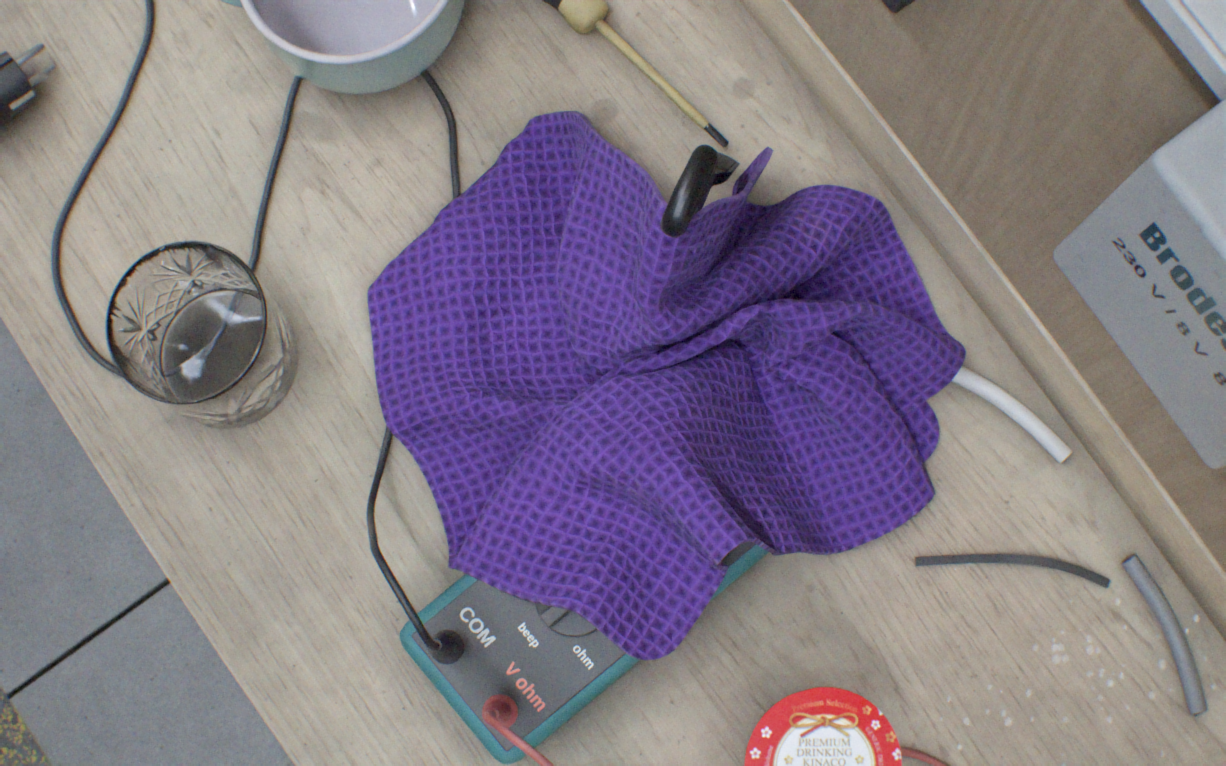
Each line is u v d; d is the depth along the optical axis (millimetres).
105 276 872
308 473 854
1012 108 618
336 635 840
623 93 890
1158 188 429
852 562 847
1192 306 455
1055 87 574
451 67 892
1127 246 470
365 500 852
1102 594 844
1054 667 838
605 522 804
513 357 862
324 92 890
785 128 887
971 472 855
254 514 851
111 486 853
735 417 828
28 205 879
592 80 891
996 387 855
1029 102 601
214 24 897
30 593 1686
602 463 789
